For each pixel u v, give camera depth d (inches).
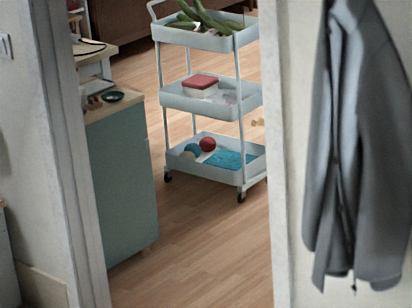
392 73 79.72
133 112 140.12
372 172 83.42
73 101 121.61
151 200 148.33
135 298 141.42
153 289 143.52
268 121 96.22
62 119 120.88
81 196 126.41
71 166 124.20
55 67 117.78
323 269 89.79
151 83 222.61
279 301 106.31
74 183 125.41
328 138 82.41
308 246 93.38
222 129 197.39
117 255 145.23
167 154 171.78
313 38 89.13
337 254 88.93
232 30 161.04
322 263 89.75
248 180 168.01
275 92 94.06
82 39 158.48
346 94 80.30
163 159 184.87
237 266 148.94
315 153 82.95
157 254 152.72
